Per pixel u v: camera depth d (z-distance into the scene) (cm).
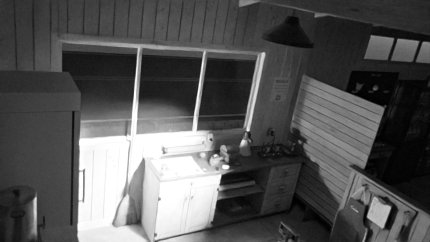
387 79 589.8
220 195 442.6
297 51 473.2
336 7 138.0
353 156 419.5
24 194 228.2
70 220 314.6
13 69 318.2
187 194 405.1
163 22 369.1
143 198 431.8
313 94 469.5
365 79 561.8
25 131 266.2
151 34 367.7
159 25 368.2
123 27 351.2
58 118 274.5
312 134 474.2
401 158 628.8
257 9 418.4
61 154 286.5
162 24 369.4
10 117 257.5
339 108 433.9
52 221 305.0
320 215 471.8
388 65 578.5
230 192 452.8
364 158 406.6
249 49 433.4
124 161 408.9
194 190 408.0
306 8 151.5
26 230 229.4
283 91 487.9
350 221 414.5
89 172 392.8
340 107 432.5
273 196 481.3
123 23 349.8
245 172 506.4
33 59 323.7
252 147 492.2
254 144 499.7
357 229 406.5
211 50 414.9
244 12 411.4
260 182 477.3
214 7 390.6
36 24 313.6
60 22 322.3
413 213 354.5
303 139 489.1
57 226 309.1
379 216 382.4
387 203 373.5
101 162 395.3
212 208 433.2
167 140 425.7
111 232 420.8
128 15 350.3
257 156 467.4
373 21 124.5
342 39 505.9
